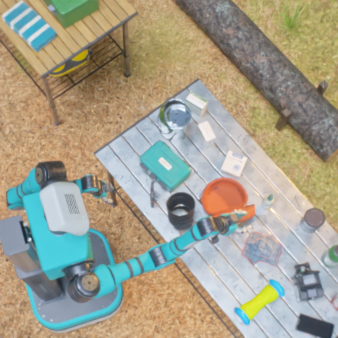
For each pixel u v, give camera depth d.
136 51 4.123
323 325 2.914
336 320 2.936
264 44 3.909
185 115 2.977
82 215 2.357
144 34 4.160
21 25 3.287
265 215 3.069
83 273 2.514
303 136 3.863
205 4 3.985
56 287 3.225
